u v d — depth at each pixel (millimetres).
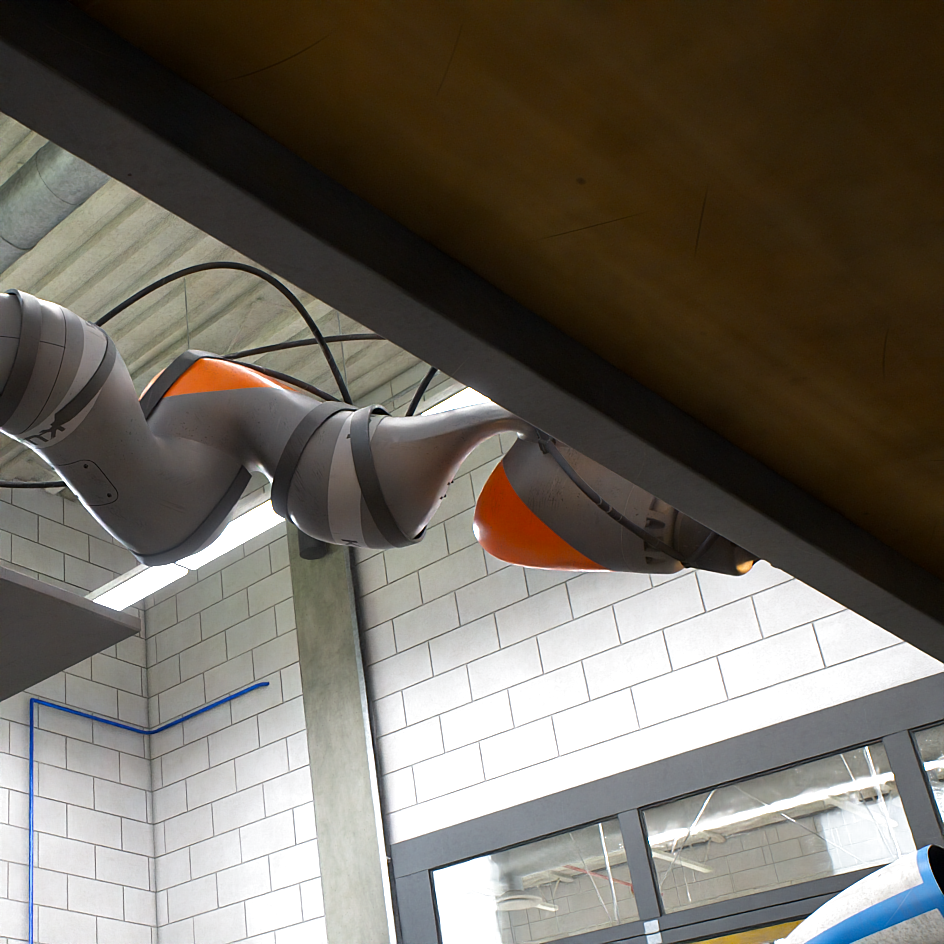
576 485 1248
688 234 693
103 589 6588
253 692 7959
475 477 7169
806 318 755
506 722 6586
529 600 6689
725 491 823
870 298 742
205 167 582
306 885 7236
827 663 5524
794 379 803
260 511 5923
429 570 7222
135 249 6868
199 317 7321
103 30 569
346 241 636
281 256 630
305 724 7576
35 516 8626
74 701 8245
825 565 907
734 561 1223
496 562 6906
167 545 1464
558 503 1294
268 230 615
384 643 7311
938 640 1012
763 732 5583
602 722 6200
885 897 3795
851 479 901
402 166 647
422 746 6923
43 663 1127
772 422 841
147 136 565
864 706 5319
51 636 1084
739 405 825
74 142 567
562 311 743
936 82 614
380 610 7400
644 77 605
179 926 7864
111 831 8045
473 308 695
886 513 941
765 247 704
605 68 600
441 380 7551
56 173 5354
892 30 588
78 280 7098
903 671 5301
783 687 5629
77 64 547
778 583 5772
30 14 539
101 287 7089
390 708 7151
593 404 746
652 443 778
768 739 5559
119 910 7859
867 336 770
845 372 799
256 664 8008
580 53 593
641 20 579
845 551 916
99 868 7881
